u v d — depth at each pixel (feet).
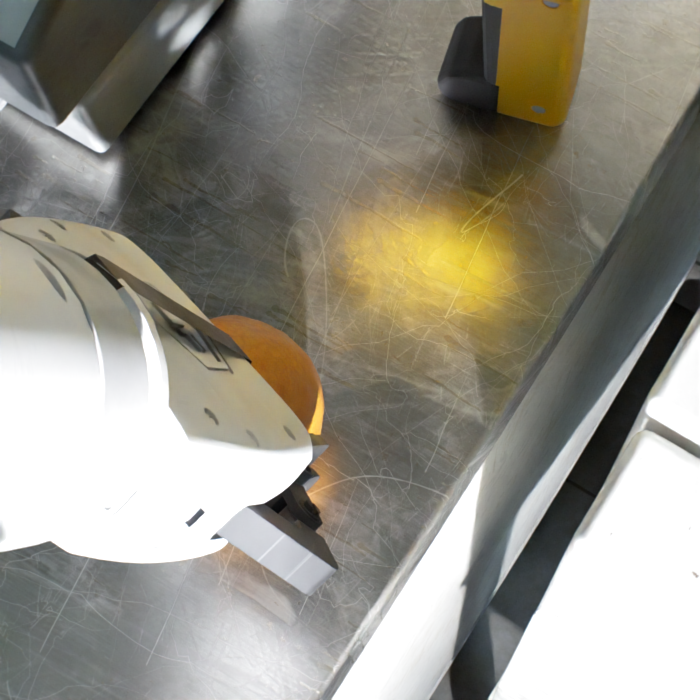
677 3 2.027
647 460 1.178
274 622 1.757
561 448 3.375
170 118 2.003
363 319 1.886
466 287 1.894
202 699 1.729
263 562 1.355
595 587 1.236
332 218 1.937
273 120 1.993
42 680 1.745
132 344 1.070
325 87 2.007
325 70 2.016
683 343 1.201
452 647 3.779
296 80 2.013
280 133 1.985
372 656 2.038
